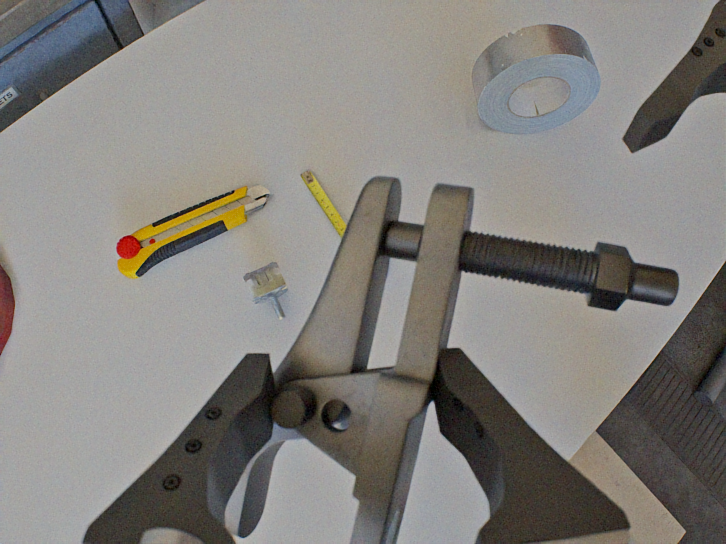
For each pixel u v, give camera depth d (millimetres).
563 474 124
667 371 1220
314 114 540
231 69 560
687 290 485
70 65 618
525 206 511
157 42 573
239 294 467
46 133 523
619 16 627
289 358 185
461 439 159
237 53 569
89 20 587
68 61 611
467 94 559
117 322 452
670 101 170
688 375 1218
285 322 459
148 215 491
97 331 448
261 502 200
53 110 535
